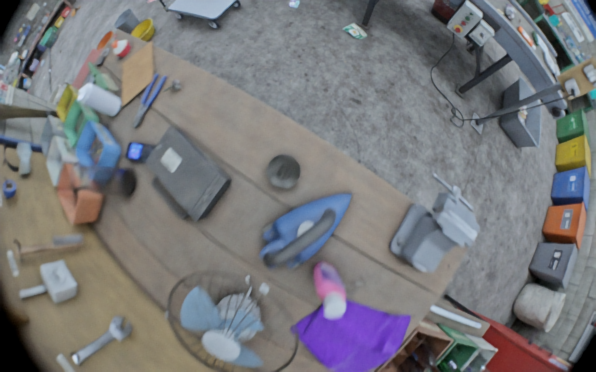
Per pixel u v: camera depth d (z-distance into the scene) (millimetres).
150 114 495
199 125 490
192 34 1433
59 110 437
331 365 389
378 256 463
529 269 1220
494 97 1385
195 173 436
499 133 1356
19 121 269
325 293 321
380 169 1332
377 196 474
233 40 1418
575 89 306
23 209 183
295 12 1439
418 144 1346
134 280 455
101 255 417
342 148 1344
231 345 290
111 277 388
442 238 373
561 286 678
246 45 1412
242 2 1458
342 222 470
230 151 484
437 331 583
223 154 483
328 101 1369
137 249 464
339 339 434
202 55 1410
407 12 1451
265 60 1398
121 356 203
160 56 511
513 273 1242
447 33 1437
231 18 1441
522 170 1328
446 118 1362
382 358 431
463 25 774
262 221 471
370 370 431
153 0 1504
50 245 220
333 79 1383
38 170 327
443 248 385
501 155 1339
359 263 463
